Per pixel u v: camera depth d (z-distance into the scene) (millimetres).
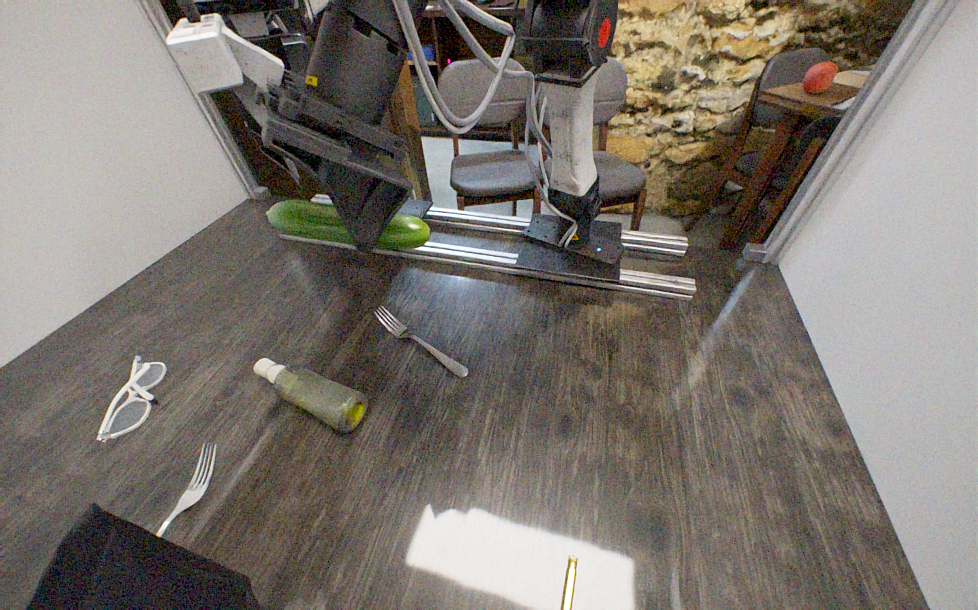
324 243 820
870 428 445
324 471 466
